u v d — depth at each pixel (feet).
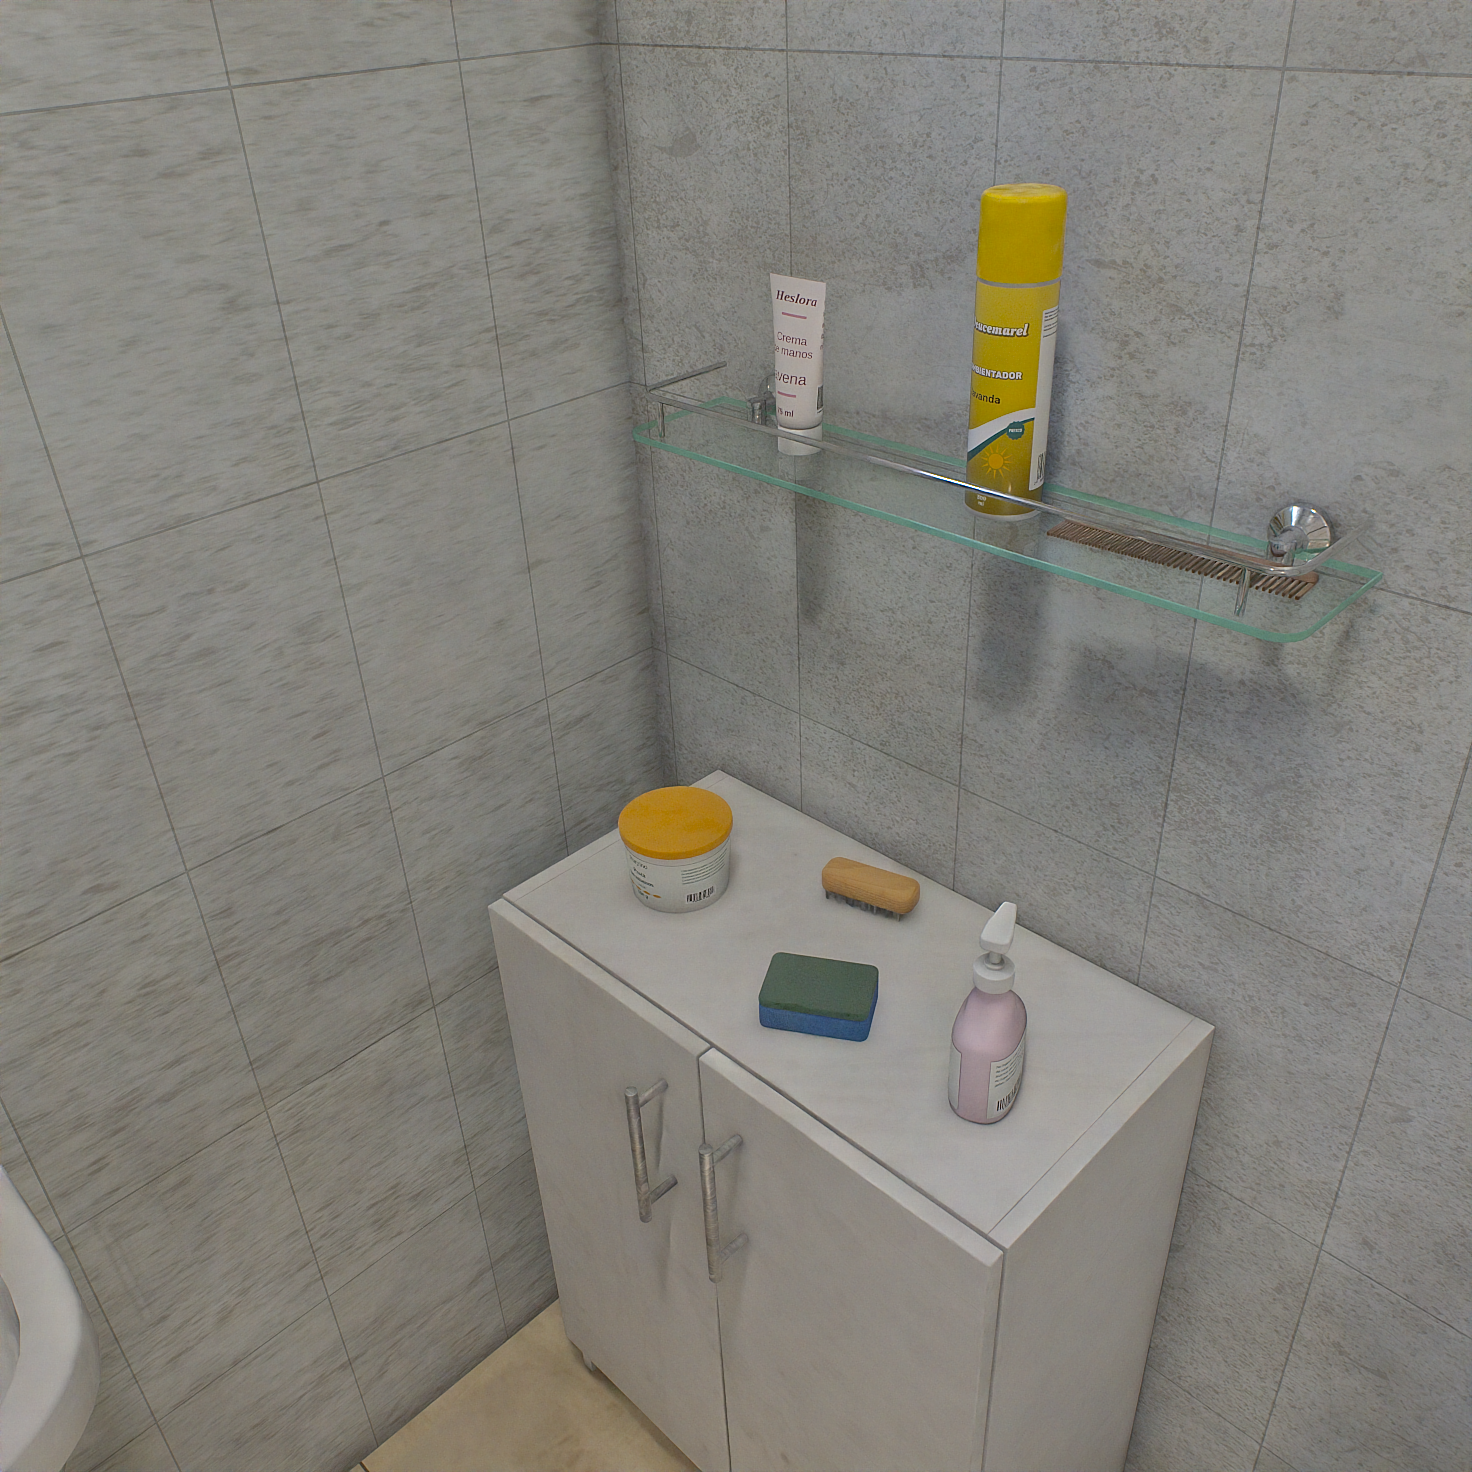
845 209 3.419
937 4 3.002
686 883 4.078
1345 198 2.558
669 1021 3.758
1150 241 2.872
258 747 3.815
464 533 4.068
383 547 3.878
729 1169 3.773
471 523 4.073
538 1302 5.809
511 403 4.022
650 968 3.943
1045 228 2.730
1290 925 3.338
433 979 4.649
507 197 3.762
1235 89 2.621
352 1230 4.805
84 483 3.210
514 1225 5.488
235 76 3.128
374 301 3.583
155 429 3.286
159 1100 4.002
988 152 3.062
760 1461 4.498
